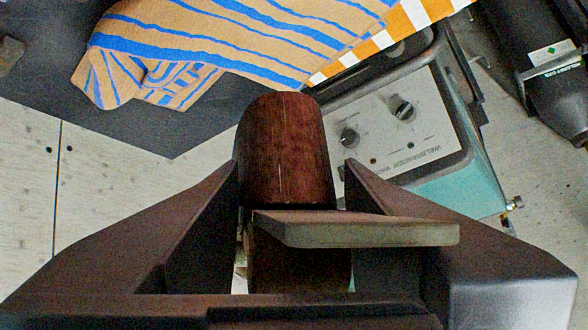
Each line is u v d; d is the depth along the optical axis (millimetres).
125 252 67
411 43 761
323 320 52
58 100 481
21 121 499
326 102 729
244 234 137
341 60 513
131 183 614
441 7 457
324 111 732
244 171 132
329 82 839
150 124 563
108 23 347
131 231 76
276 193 117
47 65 427
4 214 440
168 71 429
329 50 481
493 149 1403
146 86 452
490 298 58
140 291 58
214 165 804
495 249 66
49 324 51
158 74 416
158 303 53
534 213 1279
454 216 81
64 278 59
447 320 58
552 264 61
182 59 410
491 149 1407
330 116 813
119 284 58
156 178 661
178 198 94
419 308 53
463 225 76
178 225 79
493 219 1342
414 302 53
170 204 90
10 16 362
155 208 88
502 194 1021
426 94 716
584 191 1216
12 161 470
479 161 737
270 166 123
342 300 53
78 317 50
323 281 110
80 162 552
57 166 525
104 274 60
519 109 1390
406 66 663
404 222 61
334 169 775
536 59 1199
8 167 464
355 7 425
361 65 808
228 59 448
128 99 469
